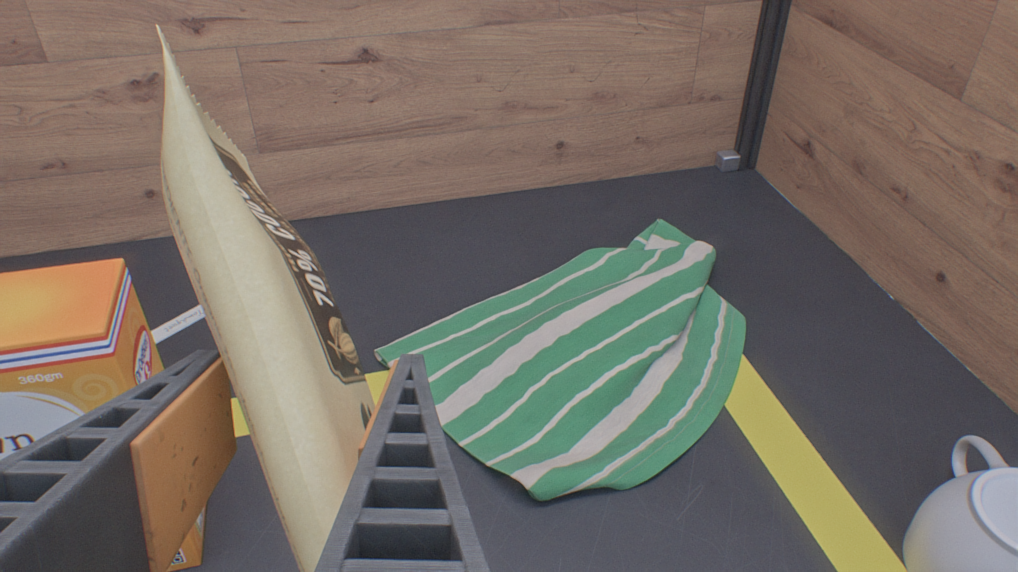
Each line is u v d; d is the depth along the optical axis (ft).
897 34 1.994
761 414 1.809
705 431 1.769
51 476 0.296
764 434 1.760
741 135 2.707
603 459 1.642
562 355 1.873
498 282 2.227
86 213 2.319
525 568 1.492
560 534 1.552
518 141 2.532
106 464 0.307
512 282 2.227
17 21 1.978
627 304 1.981
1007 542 1.309
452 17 2.240
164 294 2.188
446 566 0.243
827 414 1.810
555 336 1.894
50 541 0.270
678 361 1.913
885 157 2.105
